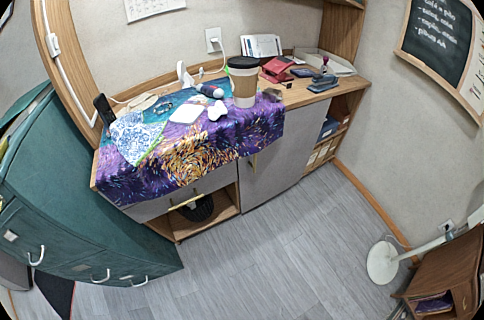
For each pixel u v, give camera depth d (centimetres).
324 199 112.2
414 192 66.5
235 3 53.6
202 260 89.0
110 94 55.6
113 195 38.3
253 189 83.0
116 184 36.9
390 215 88.6
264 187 88.2
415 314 29.7
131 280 61.9
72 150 31.1
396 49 47.5
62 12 15.3
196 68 69.3
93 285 66.0
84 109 36.8
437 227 48.9
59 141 25.5
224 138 46.7
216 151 47.9
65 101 26.4
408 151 65.9
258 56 71.7
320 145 99.3
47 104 20.9
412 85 49.7
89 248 28.3
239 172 65.4
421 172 59.6
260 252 91.9
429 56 32.3
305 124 65.5
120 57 47.8
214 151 47.5
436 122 43.3
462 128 28.1
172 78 66.8
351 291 68.1
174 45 57.2
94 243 28.2
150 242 61.8
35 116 16.2
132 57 50.9
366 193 106.8
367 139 93.3
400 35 40.7
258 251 92.4
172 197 55.1
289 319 63.4
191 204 97.3
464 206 29.5
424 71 36.7
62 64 23.2
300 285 76.6
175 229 92.2
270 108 49.5
